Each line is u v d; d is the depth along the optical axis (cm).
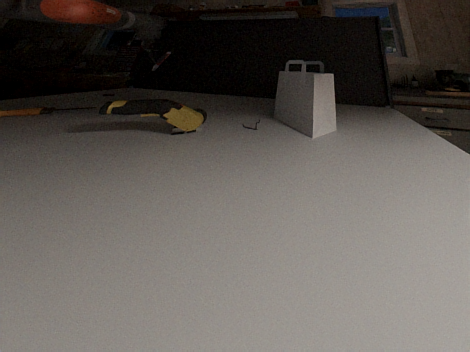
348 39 103.7
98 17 54.1
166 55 86.1
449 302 13.8
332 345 11.5
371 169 31.9
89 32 263.5
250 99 93.3
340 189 26.3
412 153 38.6
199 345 11.3
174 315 12.6
